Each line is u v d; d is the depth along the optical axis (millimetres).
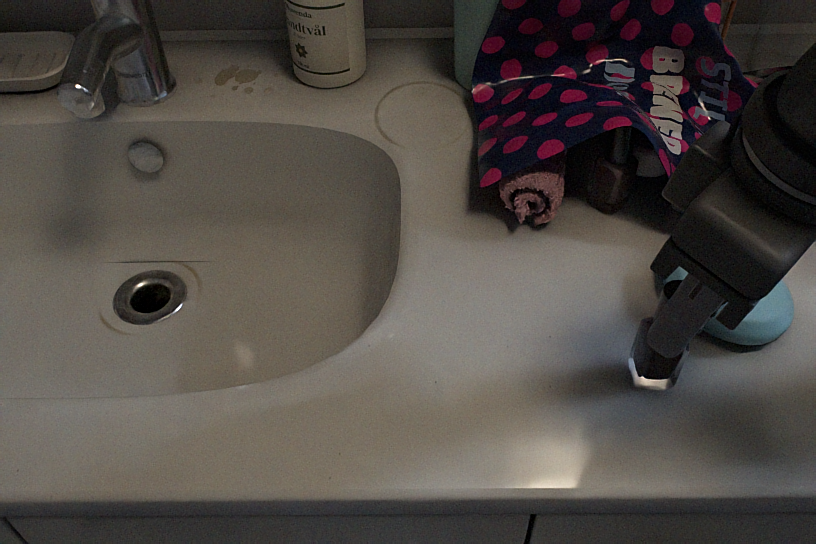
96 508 443
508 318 518
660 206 590
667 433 458
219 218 744
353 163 680
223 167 710
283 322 683
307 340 666
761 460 445
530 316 519
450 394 478
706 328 496
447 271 548
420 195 602
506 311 522
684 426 461
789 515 455
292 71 721
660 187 605
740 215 322
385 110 678
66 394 634
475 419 466
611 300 528
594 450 451
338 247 728
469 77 683
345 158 681
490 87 663
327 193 713
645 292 532
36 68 719
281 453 452
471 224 580
